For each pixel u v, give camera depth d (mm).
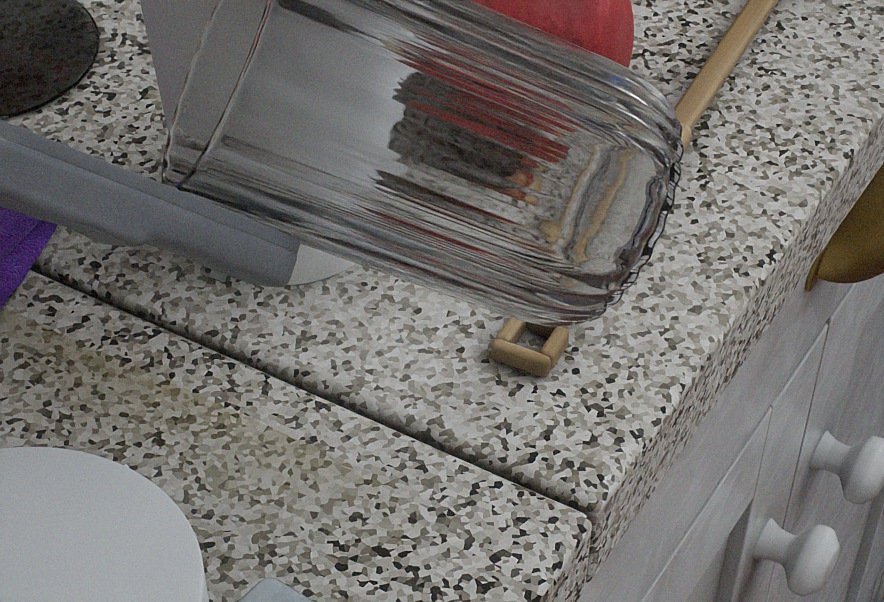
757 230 654
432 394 600
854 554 1337
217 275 438
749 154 682
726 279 638
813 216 668
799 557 940
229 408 594
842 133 691
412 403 597
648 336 619
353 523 564
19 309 621
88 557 427
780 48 724
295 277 629
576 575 574
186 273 634
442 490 573
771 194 667
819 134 690
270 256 431
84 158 406
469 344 615
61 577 423
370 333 617
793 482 980
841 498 1189
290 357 609
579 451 585
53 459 446
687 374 609
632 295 632
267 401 596
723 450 807
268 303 626
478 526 564
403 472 578
